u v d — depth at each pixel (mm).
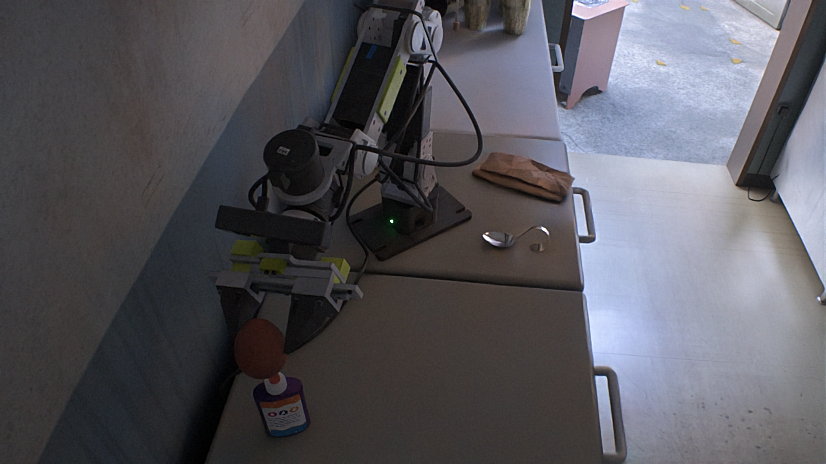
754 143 2468
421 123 910
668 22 3938
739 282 2203
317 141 726
